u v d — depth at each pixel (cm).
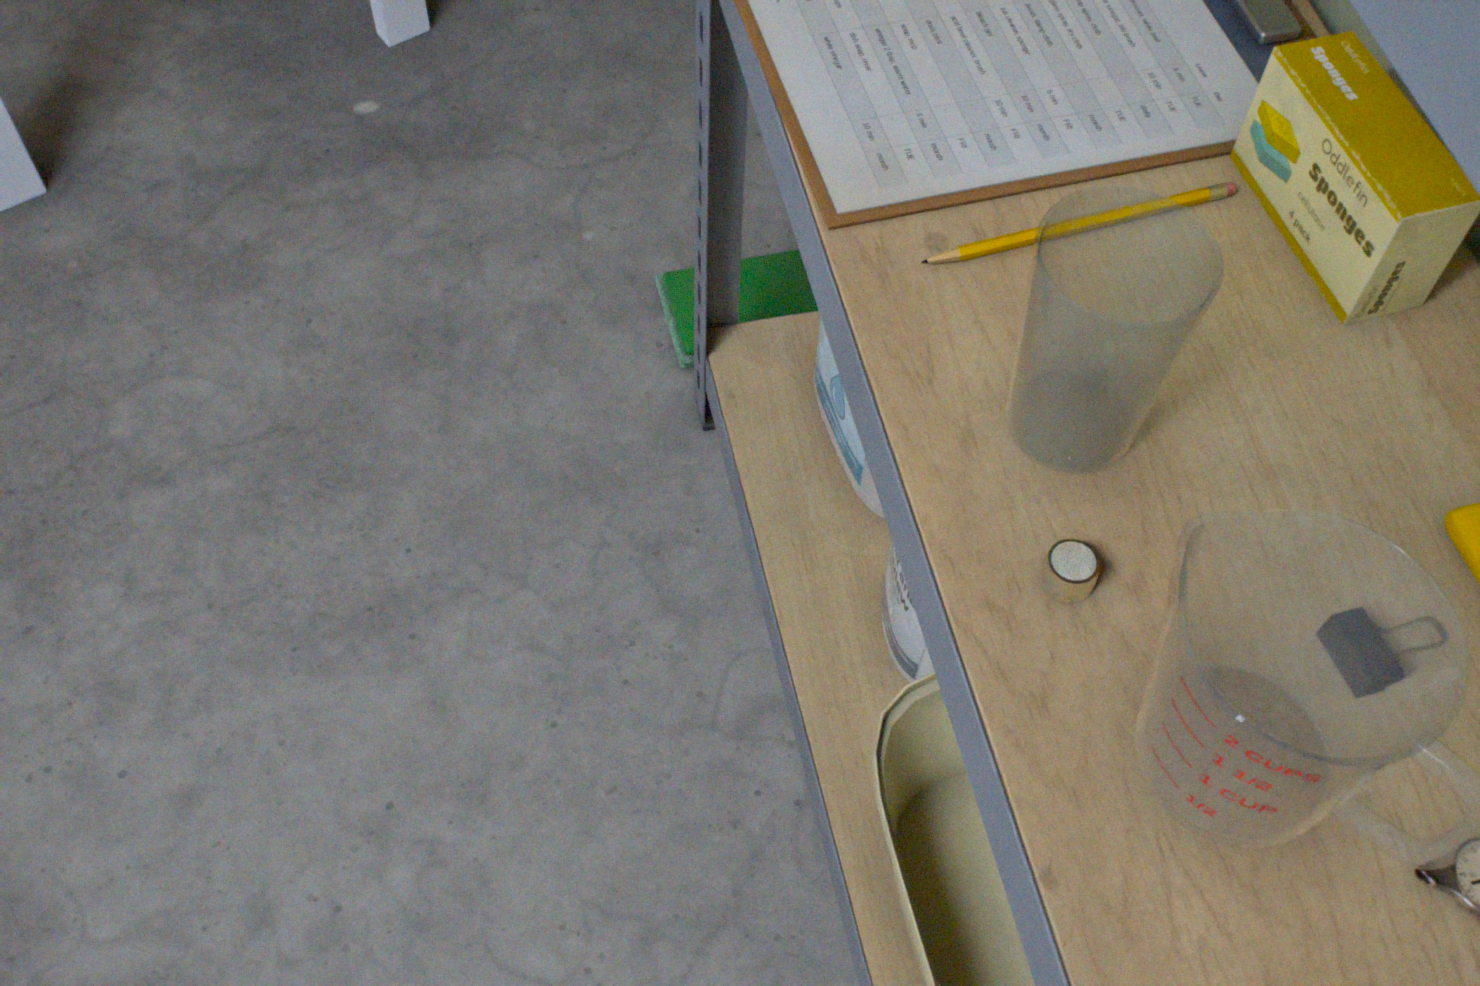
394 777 114.3
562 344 138.2
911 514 67.1
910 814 103.1
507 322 139.4
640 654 120.8
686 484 130.0
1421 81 26.5
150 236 143.9
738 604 123.6
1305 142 73.3
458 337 138.2
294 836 111.5
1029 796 59.6
